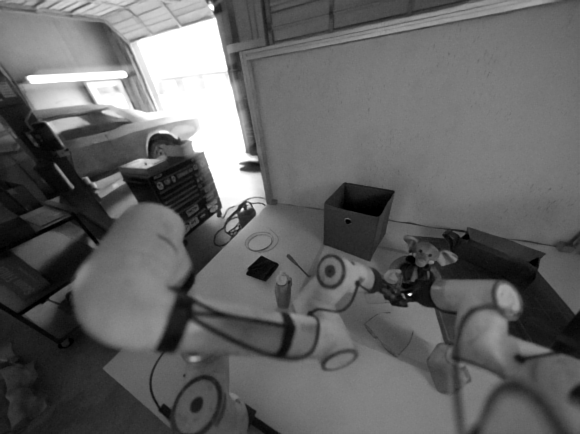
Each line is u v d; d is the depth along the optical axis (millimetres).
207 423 452
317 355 395
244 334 317
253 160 4749
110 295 248
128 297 253
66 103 5454
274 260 1155
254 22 4193
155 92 6429
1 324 2132
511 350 394
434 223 1214
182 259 395
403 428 581
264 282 1040
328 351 403
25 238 1478
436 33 809
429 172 1089
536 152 873
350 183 1194
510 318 421
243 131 5691
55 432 1388
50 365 1742
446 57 835
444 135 974
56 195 3365
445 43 815
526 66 763
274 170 1499
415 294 594
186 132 5150
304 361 739
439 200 1133
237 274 1102
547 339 713
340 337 419
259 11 4198
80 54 5532
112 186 3759
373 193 1145
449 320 795
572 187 890
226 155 6053
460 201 1100
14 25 4581
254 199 3687
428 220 1220
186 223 2679
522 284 880
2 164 2826
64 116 3370
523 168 918
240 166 5161
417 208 1222
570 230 969
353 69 982
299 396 662
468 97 867
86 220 1742
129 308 250
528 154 887
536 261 822
